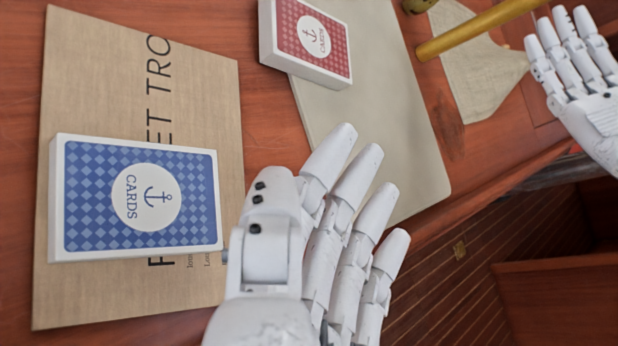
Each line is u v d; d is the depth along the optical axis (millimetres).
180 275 254
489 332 1950
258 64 342
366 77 434
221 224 281
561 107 368
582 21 395
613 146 335
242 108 321
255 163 318
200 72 297
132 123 255
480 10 725
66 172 206
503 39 773
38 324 200
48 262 206
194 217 248
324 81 374
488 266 2086
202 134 286
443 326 1708
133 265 236
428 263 1736
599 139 342
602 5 1570
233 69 318
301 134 358
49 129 222
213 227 255
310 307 146
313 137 360
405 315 1558
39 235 209
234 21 335
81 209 207
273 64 340
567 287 1868
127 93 257
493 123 649
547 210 2847
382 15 485
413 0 510
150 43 275
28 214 211
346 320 160
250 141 319
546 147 802
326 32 374
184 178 249
